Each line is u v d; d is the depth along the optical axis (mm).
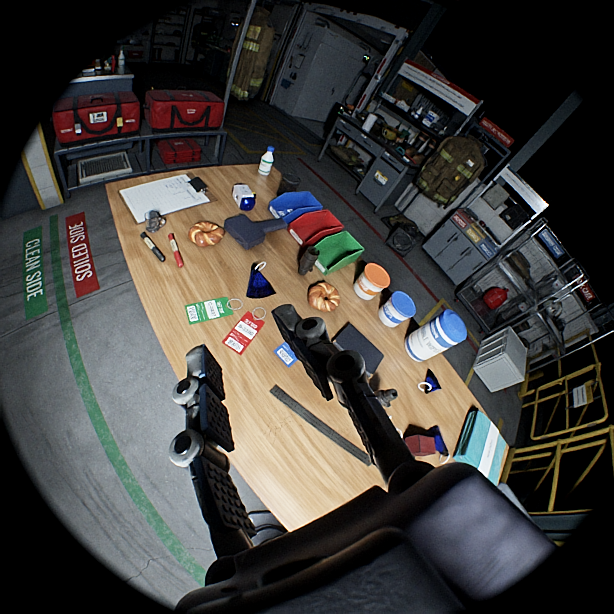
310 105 4427
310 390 590
